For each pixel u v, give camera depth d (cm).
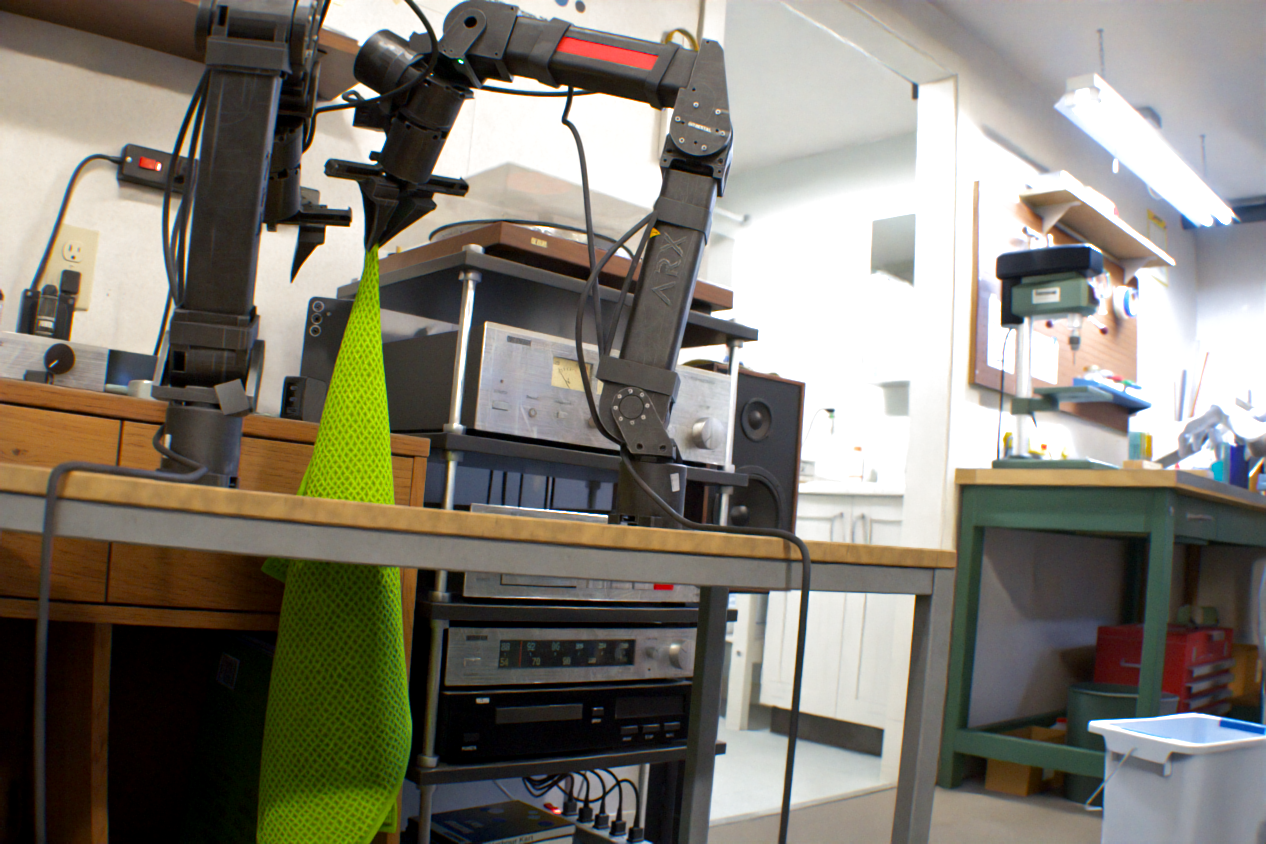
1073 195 296.3
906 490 279.6
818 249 399.2
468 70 99.6
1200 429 258.3
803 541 79.7
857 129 375.0
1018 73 309.2
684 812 115.9
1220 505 271.5
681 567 74.9
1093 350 332.6
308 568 101.3
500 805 145.9
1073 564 325.8
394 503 107.0
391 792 100.8
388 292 143.0
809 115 366.8
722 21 216.8
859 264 383.6
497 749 126.7
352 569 101.4
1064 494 252.0
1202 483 240.7
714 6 215.3
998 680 292.5
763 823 224.4
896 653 275.1
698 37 213.4
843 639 314.3
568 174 190.1
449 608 121.7
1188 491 240.5
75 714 99.9
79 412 94.8
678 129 93.9
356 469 103.3
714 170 94.7
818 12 254.4
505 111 180.8
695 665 117.8
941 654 86.0
